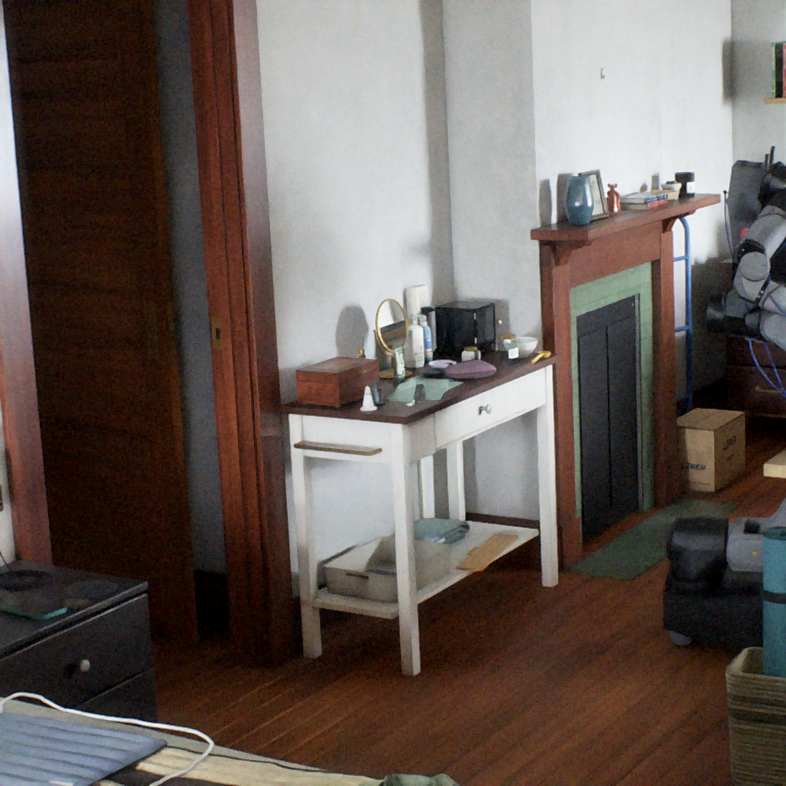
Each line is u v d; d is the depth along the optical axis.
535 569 5.879
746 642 4.944
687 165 7.456
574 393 5.931
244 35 4.756
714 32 7.612
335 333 5.269
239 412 4.962
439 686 4.896
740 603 4.943
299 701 4.836
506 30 5.559
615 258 6.059
